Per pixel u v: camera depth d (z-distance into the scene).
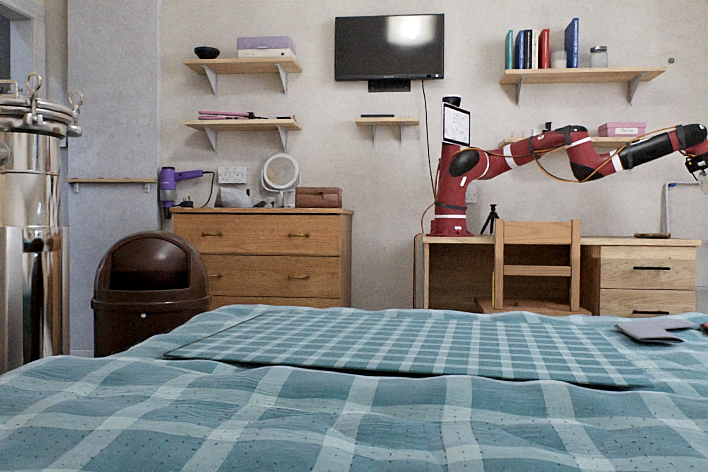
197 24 3.103
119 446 0.519
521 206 2.934
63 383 0.706
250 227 2.628
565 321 1.347
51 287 1.790
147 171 3.089
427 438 0.560
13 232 1.691
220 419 0.585
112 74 3.099
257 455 0.497
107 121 3.108
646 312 2.308
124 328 1.499
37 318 1.750
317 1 3.028
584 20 2.881
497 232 2.354
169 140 3.134
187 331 1.186
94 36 3.106
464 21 2.947
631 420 0.598
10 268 1.686
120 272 1.573
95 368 0.752
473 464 0.488
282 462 0.484
